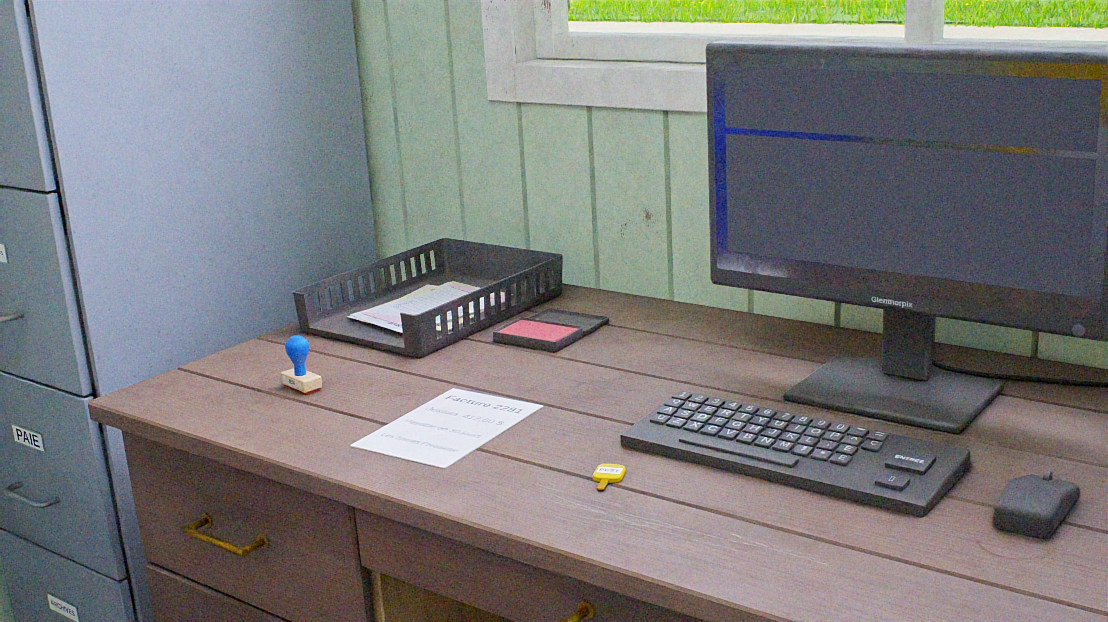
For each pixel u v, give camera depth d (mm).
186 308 1983
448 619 1597
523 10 2025
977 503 1258
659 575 1158
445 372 1702
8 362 1984
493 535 1264
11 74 1747
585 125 1984
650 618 1208
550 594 1282
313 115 2139
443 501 1330
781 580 1136
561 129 2014
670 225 1950
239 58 1997
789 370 1635
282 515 1526
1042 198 1346
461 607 1615
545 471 1386
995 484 1291
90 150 1808
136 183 1878
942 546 1177
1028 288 1382
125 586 1979
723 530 1233
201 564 1669
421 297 2000
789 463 1327
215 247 2012
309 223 2166
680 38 1894
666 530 1240
